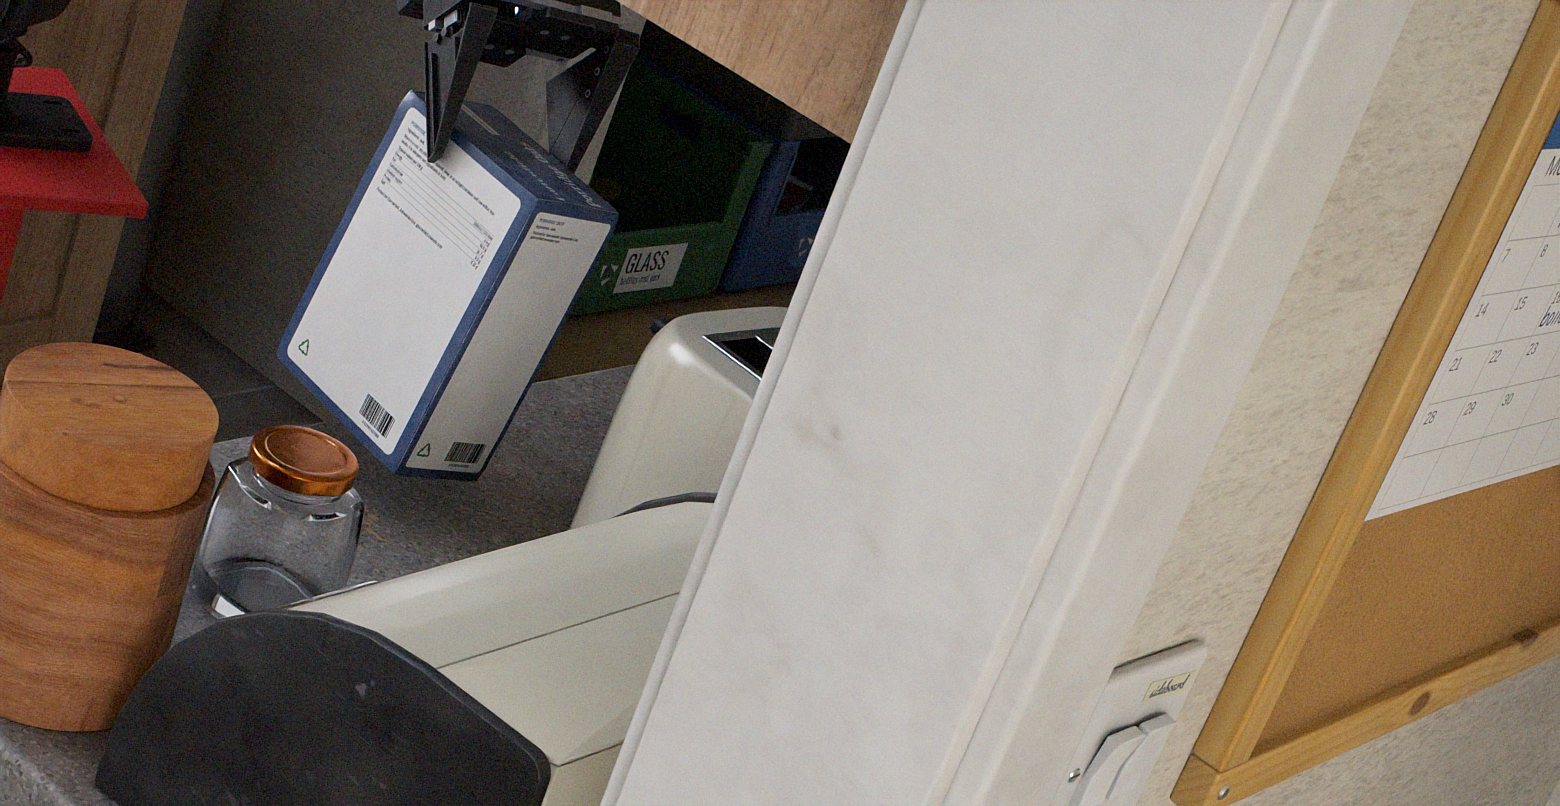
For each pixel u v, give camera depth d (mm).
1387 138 1081
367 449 1956
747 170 4653
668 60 4771
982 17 1020
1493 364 1270
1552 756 1762
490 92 3702
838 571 1110
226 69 3971
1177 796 1296
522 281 1817
